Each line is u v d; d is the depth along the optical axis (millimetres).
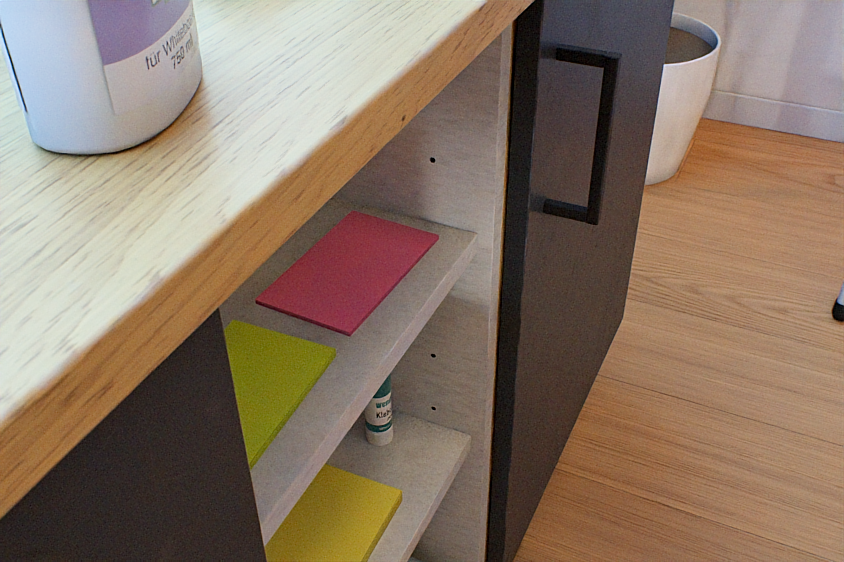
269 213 313
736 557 1126
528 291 735
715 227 1719
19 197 306
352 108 357
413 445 802
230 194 305
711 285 1573
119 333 255
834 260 1628
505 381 783
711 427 1303
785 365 1406
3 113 357
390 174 684
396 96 384
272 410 522
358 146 363
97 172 319
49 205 302
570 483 1224
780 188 1829
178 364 303
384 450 798
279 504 478
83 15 296
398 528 730
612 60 615
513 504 905
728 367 1405
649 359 1422
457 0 452
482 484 846
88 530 281
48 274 270
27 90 314
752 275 1595
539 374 860
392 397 831
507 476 854
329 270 636
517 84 617
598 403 1346
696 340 1457
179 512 327
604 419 1319
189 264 278
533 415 884
